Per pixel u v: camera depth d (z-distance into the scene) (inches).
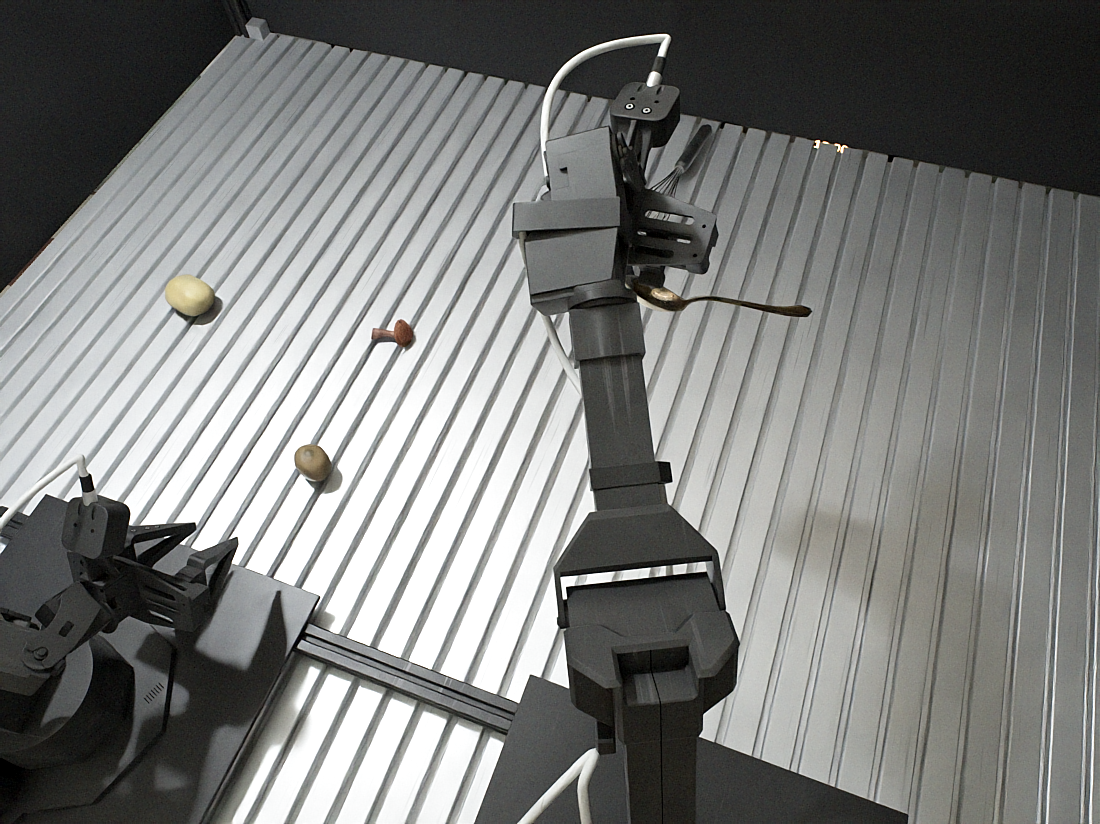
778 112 50.68
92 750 32.21
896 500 38.21
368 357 44.66
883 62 45.73
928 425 40.77
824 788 30.65
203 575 30.74
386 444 41.14
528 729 32.27
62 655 26.77
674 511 19.75
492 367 43.33
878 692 33.74
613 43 25.04
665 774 18.78
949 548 37.11
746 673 34.39
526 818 19.29
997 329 43.07
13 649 26.12
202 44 57.35
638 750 18.29
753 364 43.21
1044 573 36.04
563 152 21.43
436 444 41.16
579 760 19.11
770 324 43.96
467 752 33.27
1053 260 45.35
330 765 33.26
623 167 21.39
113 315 46.66
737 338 43.57
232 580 36.17
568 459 40.19
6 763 32.19
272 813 32.42
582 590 19.80
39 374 44.79
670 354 43.23
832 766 32.78
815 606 35.75
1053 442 39.42
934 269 45.42
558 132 52.91
